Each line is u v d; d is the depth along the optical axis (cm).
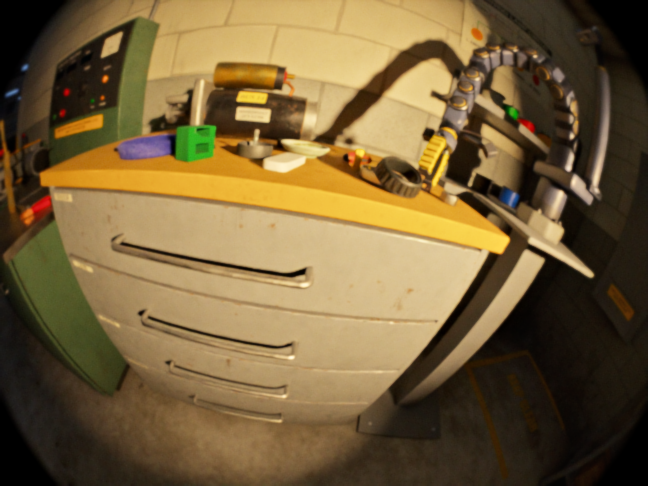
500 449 62.2
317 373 47.7
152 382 59.3
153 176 21.9
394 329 39.7
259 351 36.6
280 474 56.4
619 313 44.1
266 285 32.9
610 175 60.0
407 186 28.5
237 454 59.6
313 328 38.4
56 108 32.5
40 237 24.6
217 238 28.5
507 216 42.6
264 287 33.1
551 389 89.9
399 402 89.7
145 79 52.2
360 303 35.5
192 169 23.7
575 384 68.2
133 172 21.1
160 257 25.4
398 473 60.5
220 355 43.9
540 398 87.1
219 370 47.8
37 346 39.3
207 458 53.5
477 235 28.0
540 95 56.5
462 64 57.1
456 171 81.4
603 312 64.2
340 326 38.4
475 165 79.7
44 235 26.3
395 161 31.7
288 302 34.8
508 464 51.3
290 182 25.0
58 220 23.8
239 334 39.3
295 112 42.1
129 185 21.9
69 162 22.5
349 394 55.8
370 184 32.3
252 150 31.6
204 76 58.6
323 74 62.5
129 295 34.3
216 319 37.0
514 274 48.5
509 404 88.7
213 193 23.8
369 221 26.5
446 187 64.4
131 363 52.3
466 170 81.0
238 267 31.0
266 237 28.7
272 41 54.5
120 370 61.9
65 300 35.7
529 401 87.3
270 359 44.0
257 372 47.5
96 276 31.7
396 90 65.5
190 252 29.4
